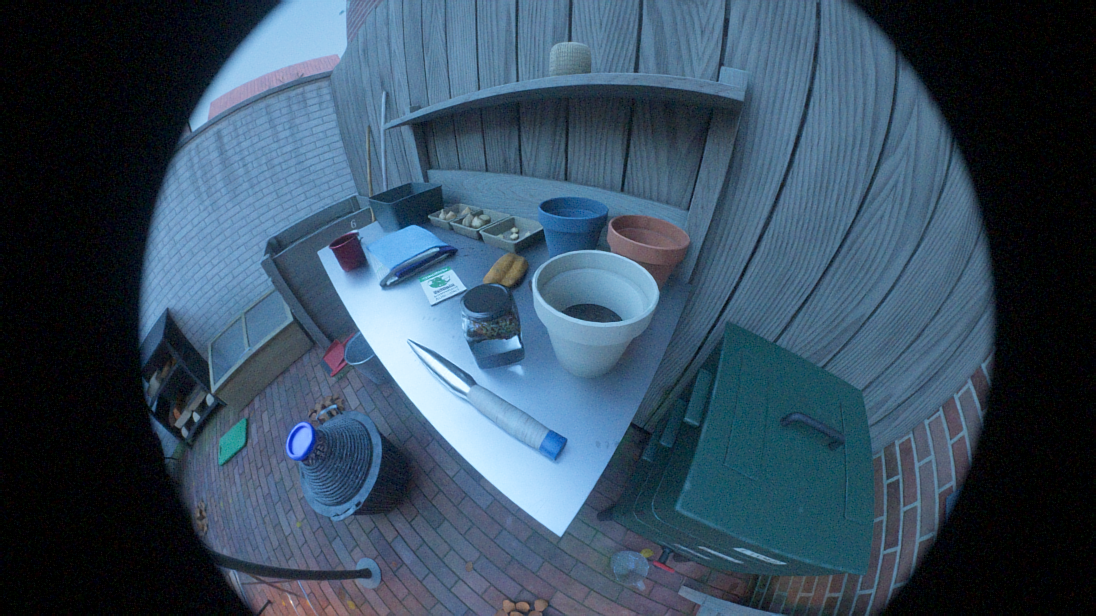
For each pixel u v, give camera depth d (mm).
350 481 542
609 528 762
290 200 1108
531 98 424
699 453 277
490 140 594
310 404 998
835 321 346
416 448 948
